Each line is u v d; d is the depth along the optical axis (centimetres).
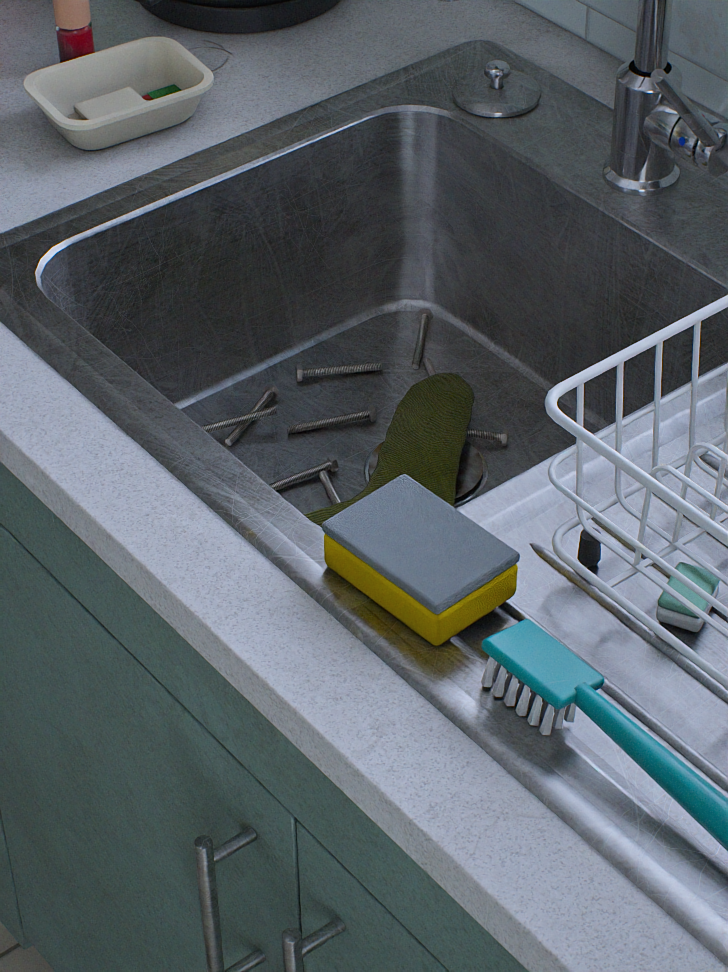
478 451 155.2
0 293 141.6
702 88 158.8
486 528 123.3
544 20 170.0
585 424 157.6
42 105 154.1
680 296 145.6
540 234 155.5
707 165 143.1
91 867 168.1
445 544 117.2
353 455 155.2
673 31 158.7
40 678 158.2
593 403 157.8
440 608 113.6
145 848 155.2
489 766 109.4
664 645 116.1
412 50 166.6
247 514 124.1
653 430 121.3
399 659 114.8
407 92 161.2
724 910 101.8
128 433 130.5
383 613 117.8
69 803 165.6
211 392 161.1
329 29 169.4
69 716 156.5
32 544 147.1
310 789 125.7
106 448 129.5
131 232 149.7
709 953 100.2
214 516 124.6
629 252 148.2
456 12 171.3
